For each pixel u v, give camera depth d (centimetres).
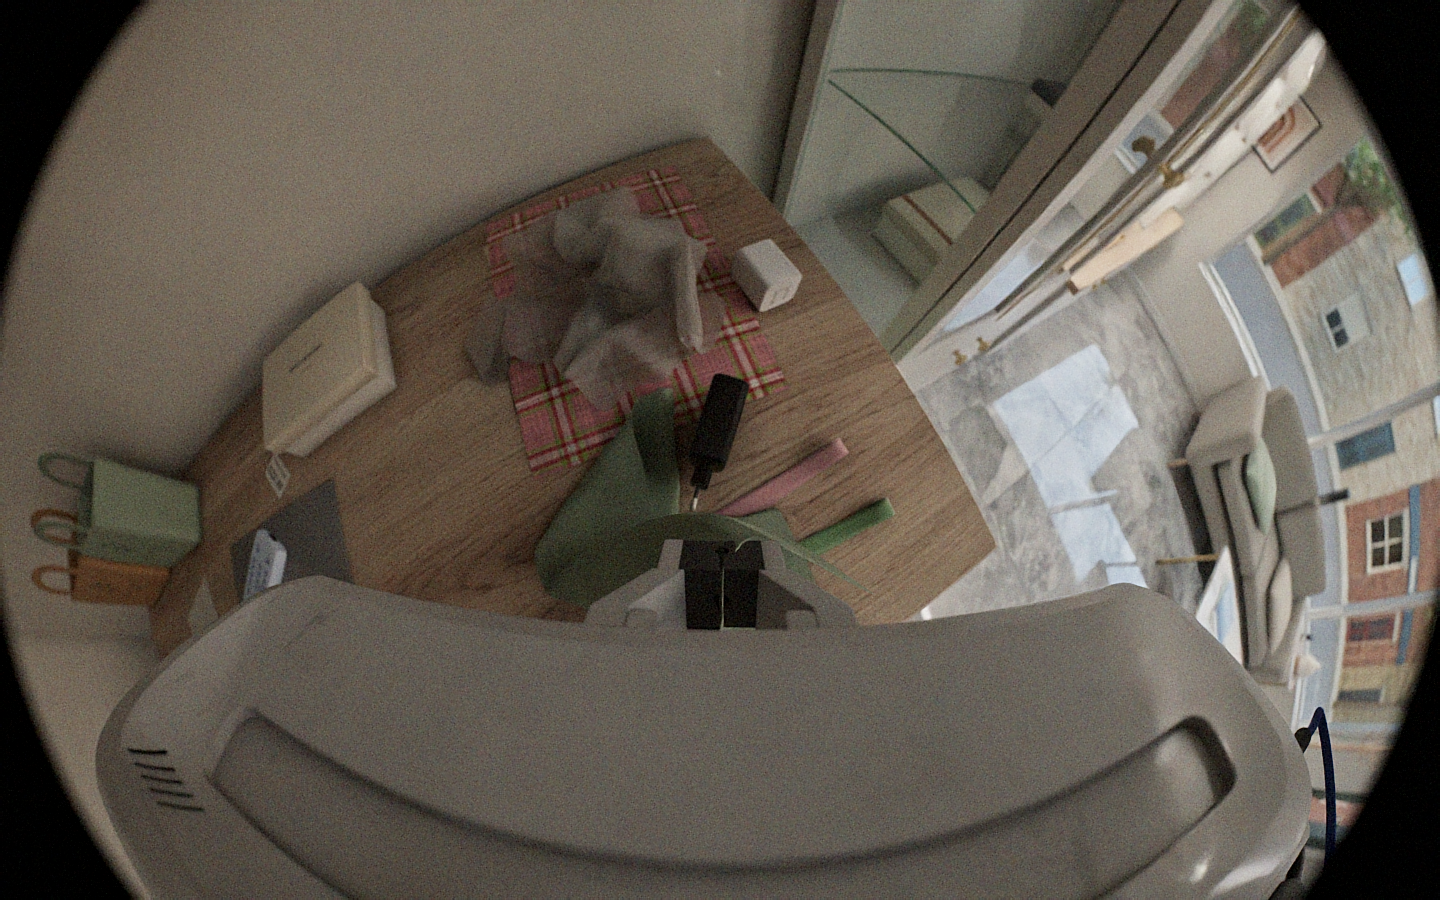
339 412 32.0
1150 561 124.2
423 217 35.9
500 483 33.8
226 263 20.2
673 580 9.1
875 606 33.0
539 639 5.6
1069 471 131.4
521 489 33.8
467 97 26.2
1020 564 122.1
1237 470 92.5
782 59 37.7
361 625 5.2
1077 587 120.6
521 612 31.4
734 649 5.7
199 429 30.0
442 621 5.7
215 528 29.3
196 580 26.9
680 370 36.7
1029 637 5.2
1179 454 138.9
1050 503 127.9
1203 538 128.6
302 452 32.0
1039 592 119.9
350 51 14.1
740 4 28.1
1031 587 120.2
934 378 119.0
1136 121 13.8
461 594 31.3
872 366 38.1
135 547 16.8
